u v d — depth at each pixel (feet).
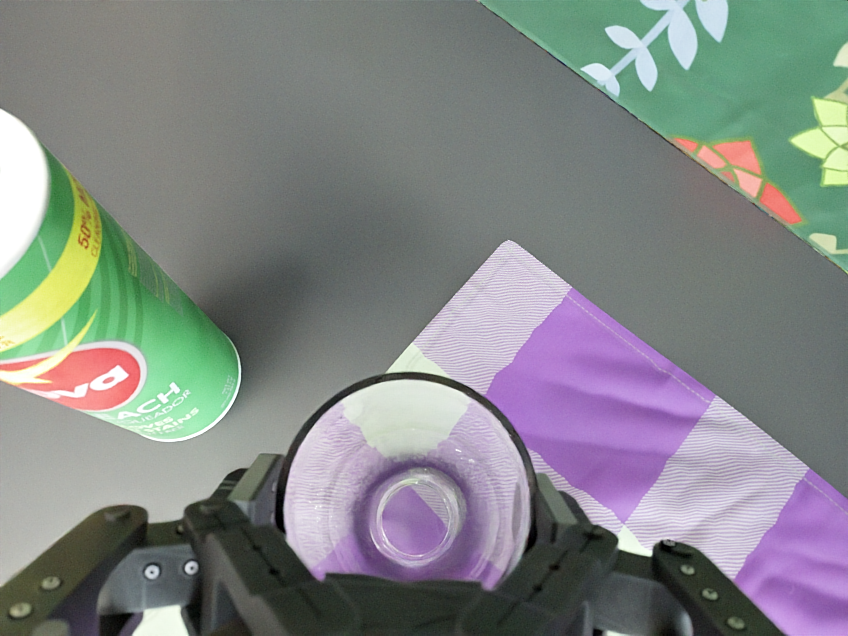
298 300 1.111
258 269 1.133
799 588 0.937
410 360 1.067
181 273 1.130
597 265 1.137
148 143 1.234
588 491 0.975
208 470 1.002
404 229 1.164
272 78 1.293
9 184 0.525
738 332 1.090
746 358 1.072
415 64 1.307
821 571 0.946
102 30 1.341
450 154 1.225
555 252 1.146
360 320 1.097
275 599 0.300
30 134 0.535
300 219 1.171
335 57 1.314
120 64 1.306
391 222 1.169
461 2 1.371
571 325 1.091
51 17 1.354
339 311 1.103
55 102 1.270
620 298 1.113
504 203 1.184
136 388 0.766
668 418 1.031
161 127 1.248
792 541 0.961
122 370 0.713
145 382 0.770
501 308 1.103
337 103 1.270
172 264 1.137
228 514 0.440
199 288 1.119
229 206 1.181
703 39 1.024
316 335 1.087
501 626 0.294
